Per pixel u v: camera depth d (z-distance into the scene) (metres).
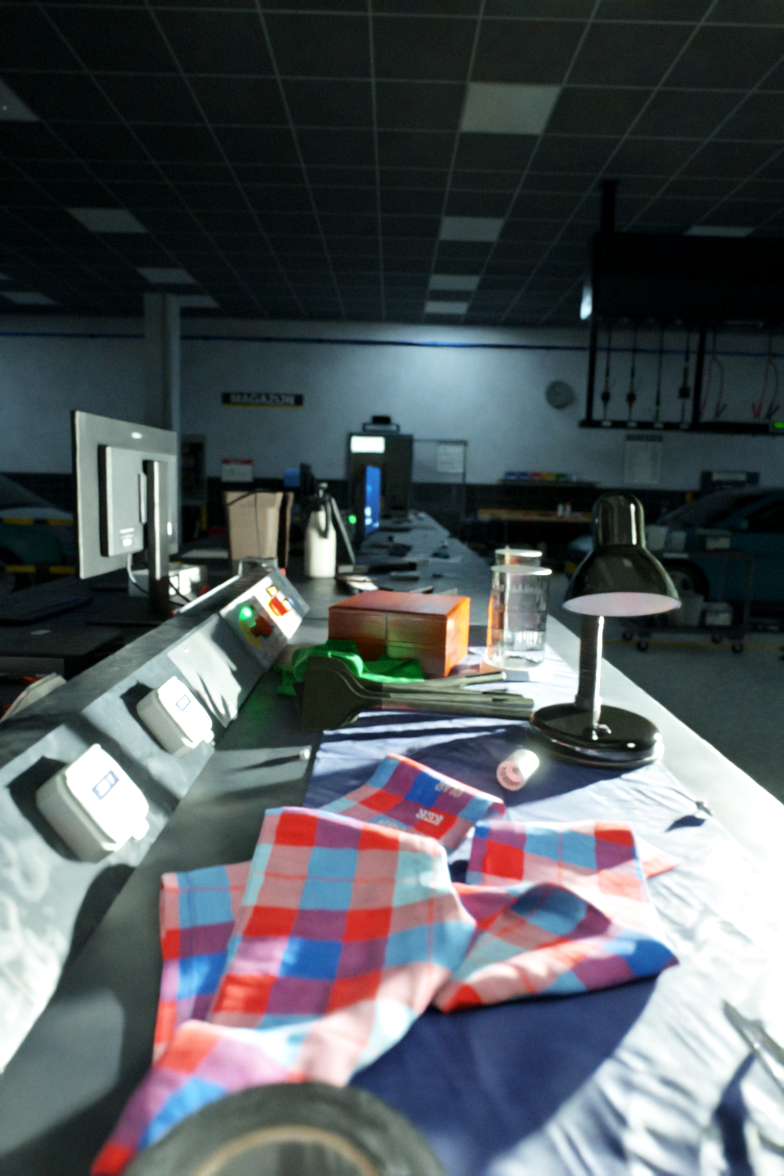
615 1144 0.334
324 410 10.837
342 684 0.914
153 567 1.554
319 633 1.478
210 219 6.611
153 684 0.790
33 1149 0.325
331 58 4.040
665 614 6.981
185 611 1.135
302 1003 0.414
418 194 5.916
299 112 4.644
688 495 10.914
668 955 0.443
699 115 4.528
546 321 10.288
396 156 5.235
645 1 3.492
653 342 10.666
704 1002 0.429
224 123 4.814
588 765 0.791
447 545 3.571
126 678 0.746
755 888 0.555
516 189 5.753
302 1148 0.283
